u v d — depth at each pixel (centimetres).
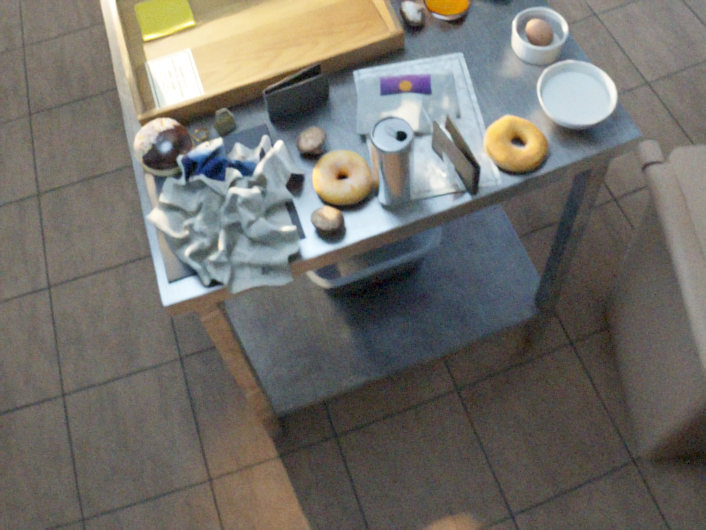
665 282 142.1
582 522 154.7
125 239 210.7
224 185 114.1
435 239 168.1
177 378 184.0
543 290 162.5
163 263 109.4
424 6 135.4
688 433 141.5
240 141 122.6
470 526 156.6
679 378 136.0
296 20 138.2
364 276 163.8
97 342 191.3
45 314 197.2
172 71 132.4
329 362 165.1
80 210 217.8
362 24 136.4
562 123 115.3
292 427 174.3
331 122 124.1
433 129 115.1
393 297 174.0
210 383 182.6
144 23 140.4
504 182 114.3
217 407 178.6
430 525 157.5
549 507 157.6
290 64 131.6
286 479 166.5
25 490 167.3
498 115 122.4
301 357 166.3
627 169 212.6
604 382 174.7
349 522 159.3
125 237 211.1
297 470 167.7
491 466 164.9
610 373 176.0
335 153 116.2
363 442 170.8
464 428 171.0
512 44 130.8
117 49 138.1
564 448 165.7
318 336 169.3
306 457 169.5
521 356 181.0
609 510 155.7
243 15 140.0
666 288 141.7
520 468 163.8
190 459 170.8
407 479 164.5
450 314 170.2
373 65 131.2
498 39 132.8
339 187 112.2
